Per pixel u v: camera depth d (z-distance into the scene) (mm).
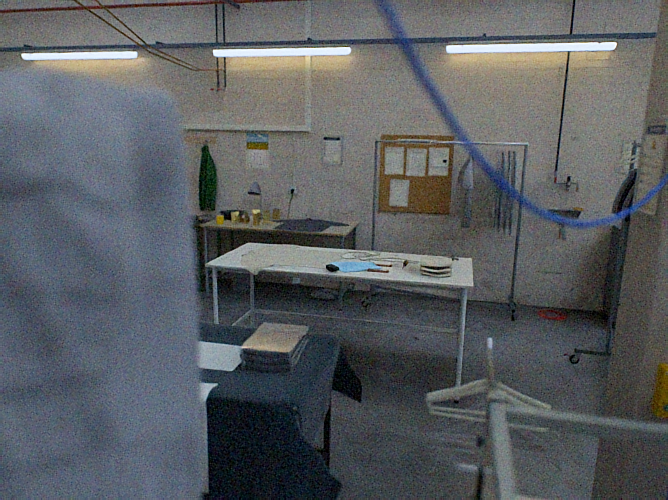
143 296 876
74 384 687
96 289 676
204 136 6211
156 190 879
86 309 675
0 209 546
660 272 1678
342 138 5831
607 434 1374
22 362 601
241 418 2041
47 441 651
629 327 1892
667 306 1694
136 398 861
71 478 705
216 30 5868
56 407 663
